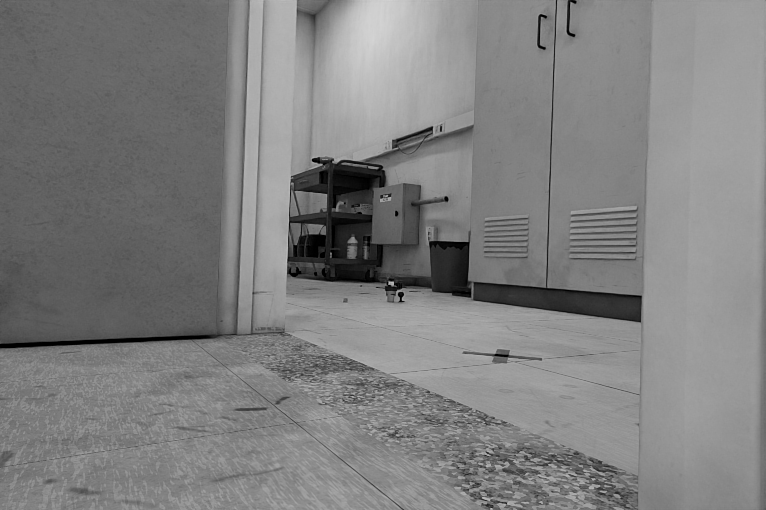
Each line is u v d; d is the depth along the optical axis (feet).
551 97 6.320
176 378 2.212
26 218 2.796
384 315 5.007
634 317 5.344
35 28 2.818
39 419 1.637
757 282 0.663
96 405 1.797
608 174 5.594
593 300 5.769
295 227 16.528
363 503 1.139
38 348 2.789
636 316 5.326
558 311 6.180
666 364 0.761
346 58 14.704
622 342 3.781
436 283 9.203
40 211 2.826
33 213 2.811
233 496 1.153
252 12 3.501
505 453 1.470
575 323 4.932
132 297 3.043
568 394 2.177
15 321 2.774
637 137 5.325
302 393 2.033
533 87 6.580
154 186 3.099
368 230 13.178
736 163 0.687
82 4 2.924
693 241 0.730
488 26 7.371
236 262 3.486
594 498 1.211
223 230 3.440
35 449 1.395
